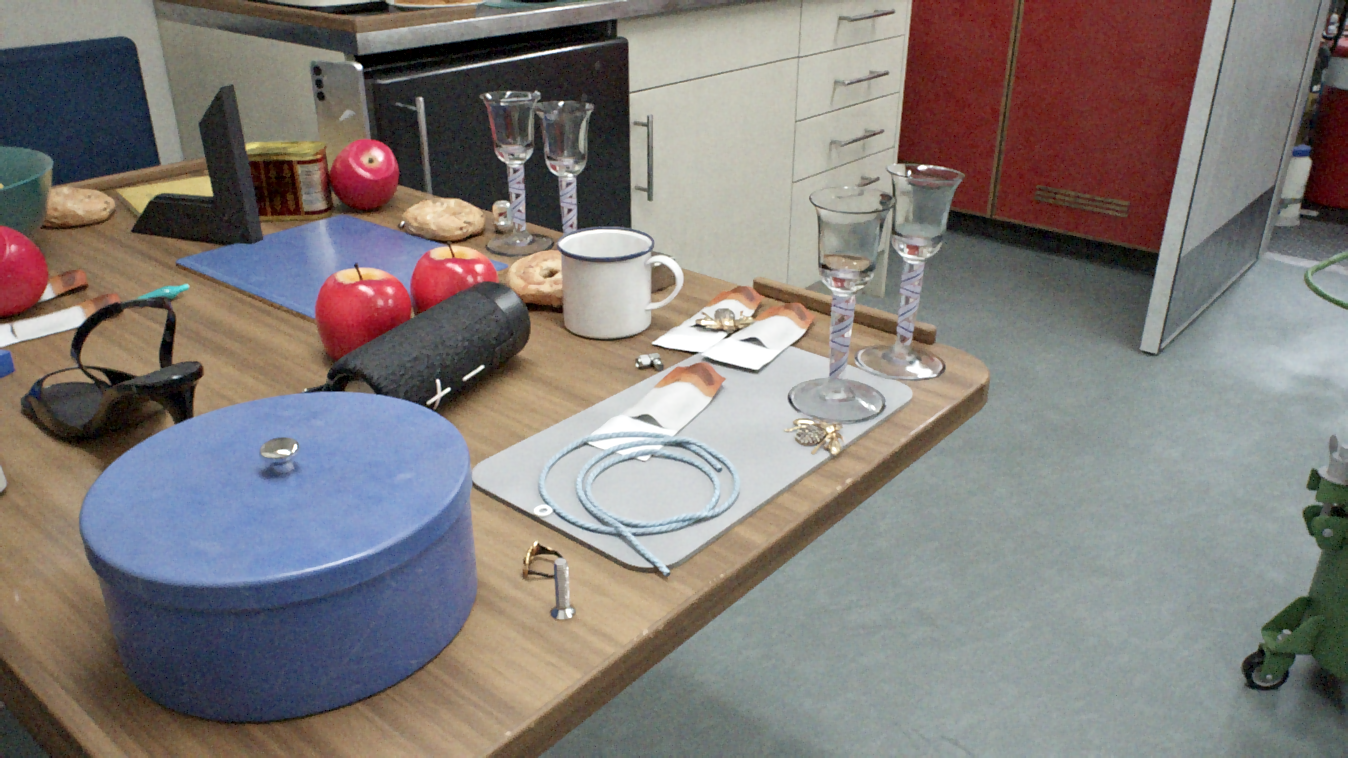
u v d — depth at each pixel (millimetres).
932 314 2961
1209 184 2629
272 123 1728
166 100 1921
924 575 1873
